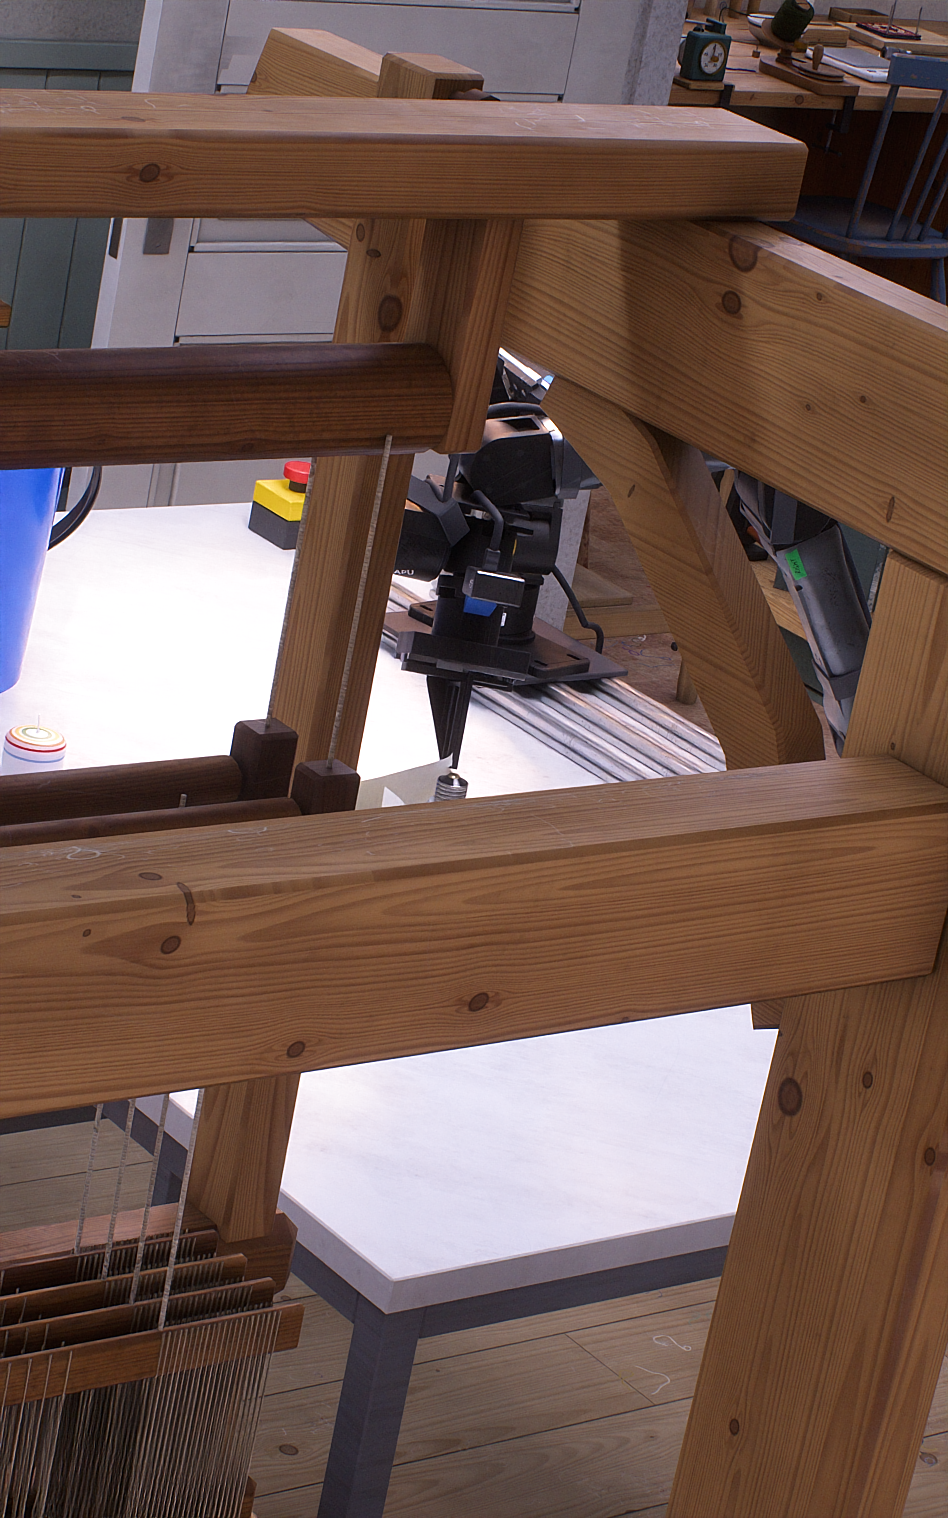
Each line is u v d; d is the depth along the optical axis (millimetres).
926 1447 4511
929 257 8384
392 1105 3004
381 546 2341
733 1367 2236
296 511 4191
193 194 1970
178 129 1955
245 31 5456
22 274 6162
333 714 2370
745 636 2197
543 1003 1915
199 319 5600
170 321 5571
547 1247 2833
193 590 4029
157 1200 4618
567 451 3319
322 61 2441
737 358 2168
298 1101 2981
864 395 2094
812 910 2007
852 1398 2160
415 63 2247
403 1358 2799
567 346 2280
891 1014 2114
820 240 8305
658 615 6628
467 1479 4268
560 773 3730
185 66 5419
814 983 2029
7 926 1699
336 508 2330
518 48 5753
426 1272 2766
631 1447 4394
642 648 6979
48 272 6189
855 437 2101
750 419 2164
